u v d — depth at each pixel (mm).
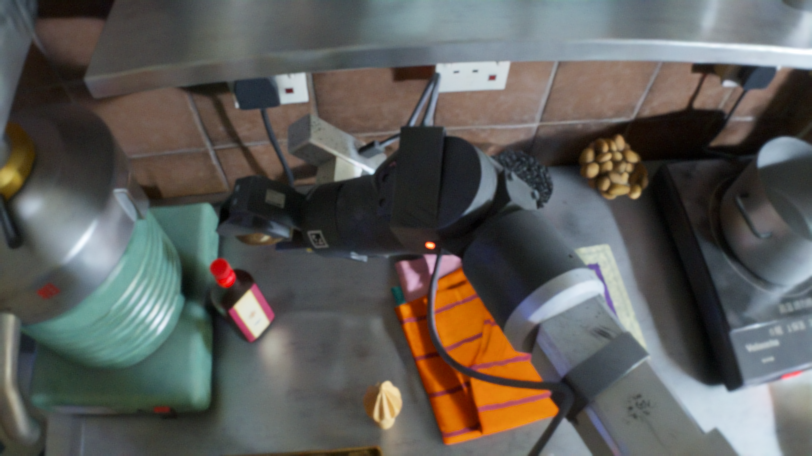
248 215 368
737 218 675
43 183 393
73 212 398
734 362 621
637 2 362
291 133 390
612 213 800
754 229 605
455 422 620
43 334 467
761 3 380
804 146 670
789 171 717
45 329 454
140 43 324
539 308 251
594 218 794
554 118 746
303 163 770
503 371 640
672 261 758
